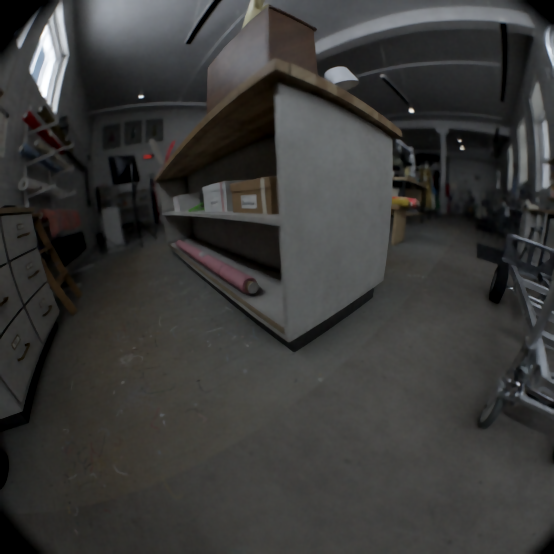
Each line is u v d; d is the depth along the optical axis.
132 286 1.419
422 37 1.499
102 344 0.765
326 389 0.613
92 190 3.989
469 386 0.505
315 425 0.497
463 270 1.489
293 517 0.264
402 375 0.624
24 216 0.478
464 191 10.457
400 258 1.787
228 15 1.443
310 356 0.759
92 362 0.643
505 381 0.317
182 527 0.206
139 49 1.578
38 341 0.503
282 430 0.487
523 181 2.771
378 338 0.822
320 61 3.211
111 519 0.147
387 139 0.764
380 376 0.637
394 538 0.173
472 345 0.681
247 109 0.545
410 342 0.774
